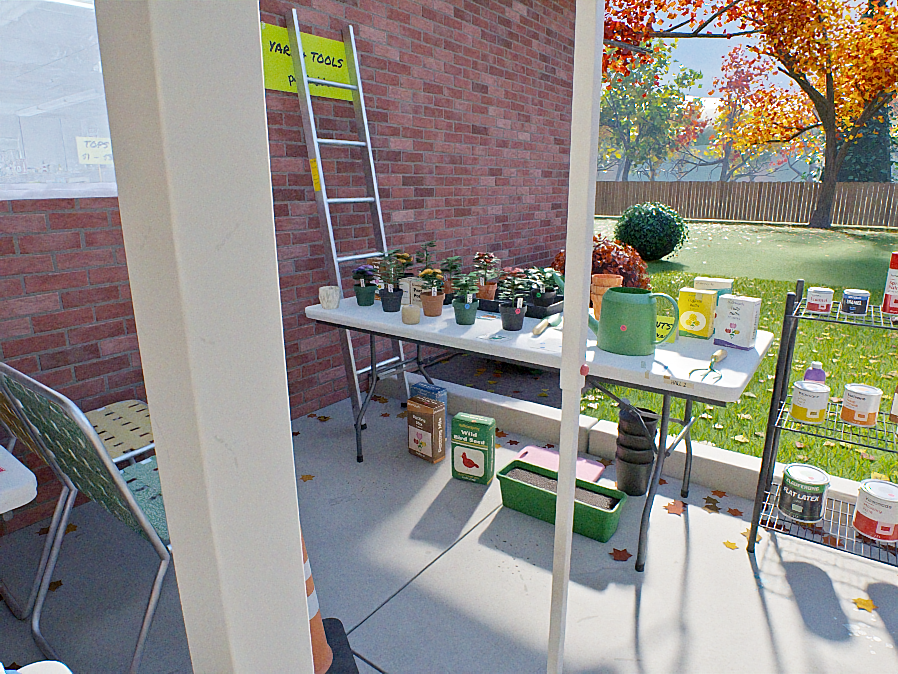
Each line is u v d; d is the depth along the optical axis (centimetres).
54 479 218.4
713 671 148.2
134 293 56.8
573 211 84.5
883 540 182.3
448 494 238.0
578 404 93.0
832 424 299.3
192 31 47.9
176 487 60.5
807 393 184.1
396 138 348.0
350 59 300.6
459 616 169.5
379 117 333.2
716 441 288.1
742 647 155.9
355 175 325.1
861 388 185.2
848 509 201.8
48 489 216.9
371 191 311.3
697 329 200.2
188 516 60.2
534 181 496.8
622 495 210.4
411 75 350.2
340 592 179.7
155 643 157.9
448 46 374.4
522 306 216.6
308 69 286.8
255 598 62.9
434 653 155.6
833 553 195.7
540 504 216.4
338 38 299.7
